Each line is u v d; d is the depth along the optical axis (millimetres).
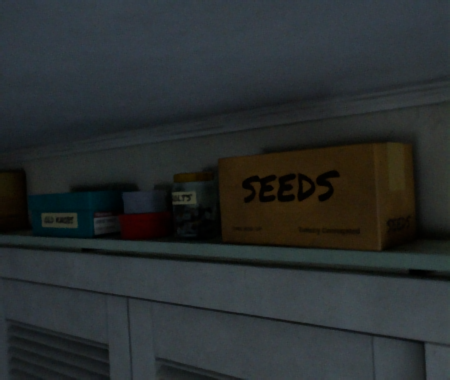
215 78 580
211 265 920
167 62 494
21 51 428
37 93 610
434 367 676
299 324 834
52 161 1275
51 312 1311
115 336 1145
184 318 1003
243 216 751
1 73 501
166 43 428
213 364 959
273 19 381
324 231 658
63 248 1260
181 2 335
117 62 483
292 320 815
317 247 667
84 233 1000
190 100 720
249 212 742
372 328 728
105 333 1169
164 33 400
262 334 883
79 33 389
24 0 317
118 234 1032
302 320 803
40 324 1348
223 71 547
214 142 932
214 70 539
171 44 432
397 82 668
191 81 590
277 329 862
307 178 672
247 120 865
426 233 695
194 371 994
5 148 1289
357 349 770
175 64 504
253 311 864
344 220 638
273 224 714
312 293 789
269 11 362
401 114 710
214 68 530
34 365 1410
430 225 691
